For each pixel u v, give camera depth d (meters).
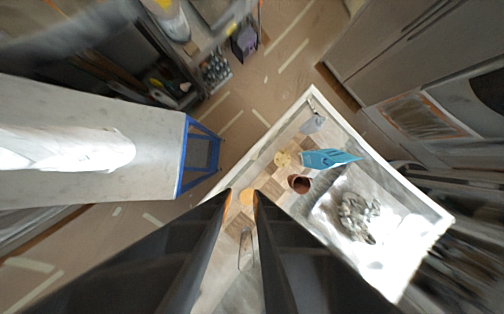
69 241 1.231
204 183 1.386
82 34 0.562
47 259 1.220
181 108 1.163
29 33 0.521
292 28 1.553
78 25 0.547
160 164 0.505
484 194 1.116
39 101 0.463
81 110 0.474
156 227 1.316
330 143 0.631
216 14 0.889
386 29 1.079
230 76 1.416
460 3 0.873
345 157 0.376
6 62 0.535
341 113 1.675
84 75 1.062
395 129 1.657
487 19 0.906
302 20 1.572
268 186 0.575
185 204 1.356
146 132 0.498
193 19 0.908
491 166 1.536
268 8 1.502
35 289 1.218
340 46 1.307
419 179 1.361
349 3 1.620
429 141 1.562
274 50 1.518
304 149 0.606
